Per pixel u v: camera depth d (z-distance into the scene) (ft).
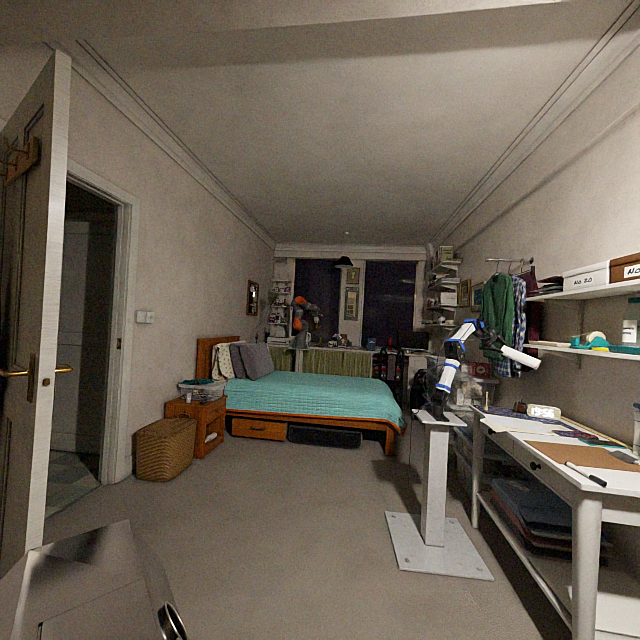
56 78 3.021
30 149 3.287
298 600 4.406
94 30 4.172
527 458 4.489
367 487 7.553
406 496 7.256
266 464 8.459
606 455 4.079
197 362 10.344
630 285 3.930
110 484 7.101
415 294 17.932
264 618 4.120
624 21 4.684
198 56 5.686
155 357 8.331
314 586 4.650
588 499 3.325
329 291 18.580
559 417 5.640
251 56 5.613
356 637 3.943
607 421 4.975
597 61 5.283
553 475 3.906
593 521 3.316
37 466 3.019
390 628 4.085
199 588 4.516
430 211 12.335
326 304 18.599
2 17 4.097
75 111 5.752
